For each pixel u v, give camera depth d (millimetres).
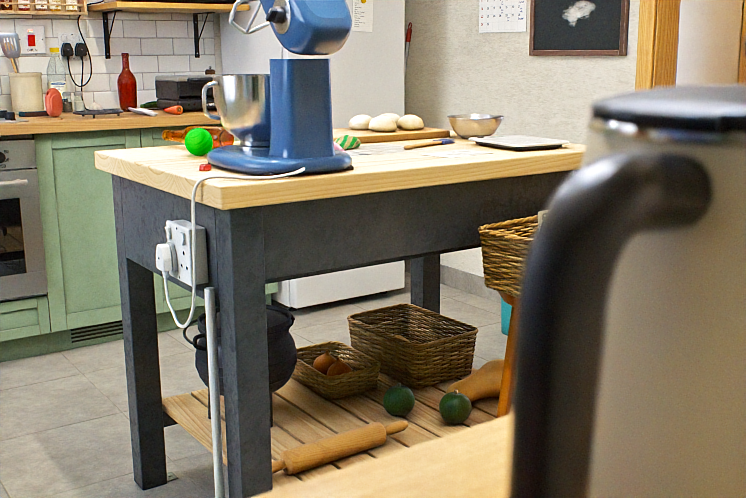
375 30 3806
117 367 3238
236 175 1726
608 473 293
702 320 268
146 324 2241
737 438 266
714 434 269
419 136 2411
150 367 2268
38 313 3279
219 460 1806
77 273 3346
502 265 1882
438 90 4218
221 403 2338
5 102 3620
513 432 238
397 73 3912
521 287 232
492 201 2031
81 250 3339
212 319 1740
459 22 4028
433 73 4232
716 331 266
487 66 3912
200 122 3470
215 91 1835
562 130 3592
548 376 227
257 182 1632
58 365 3261
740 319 263
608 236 225
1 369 3221
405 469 505
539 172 2047
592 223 225
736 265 262
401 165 1864
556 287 223
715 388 267
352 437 2014
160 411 2307
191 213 1793
